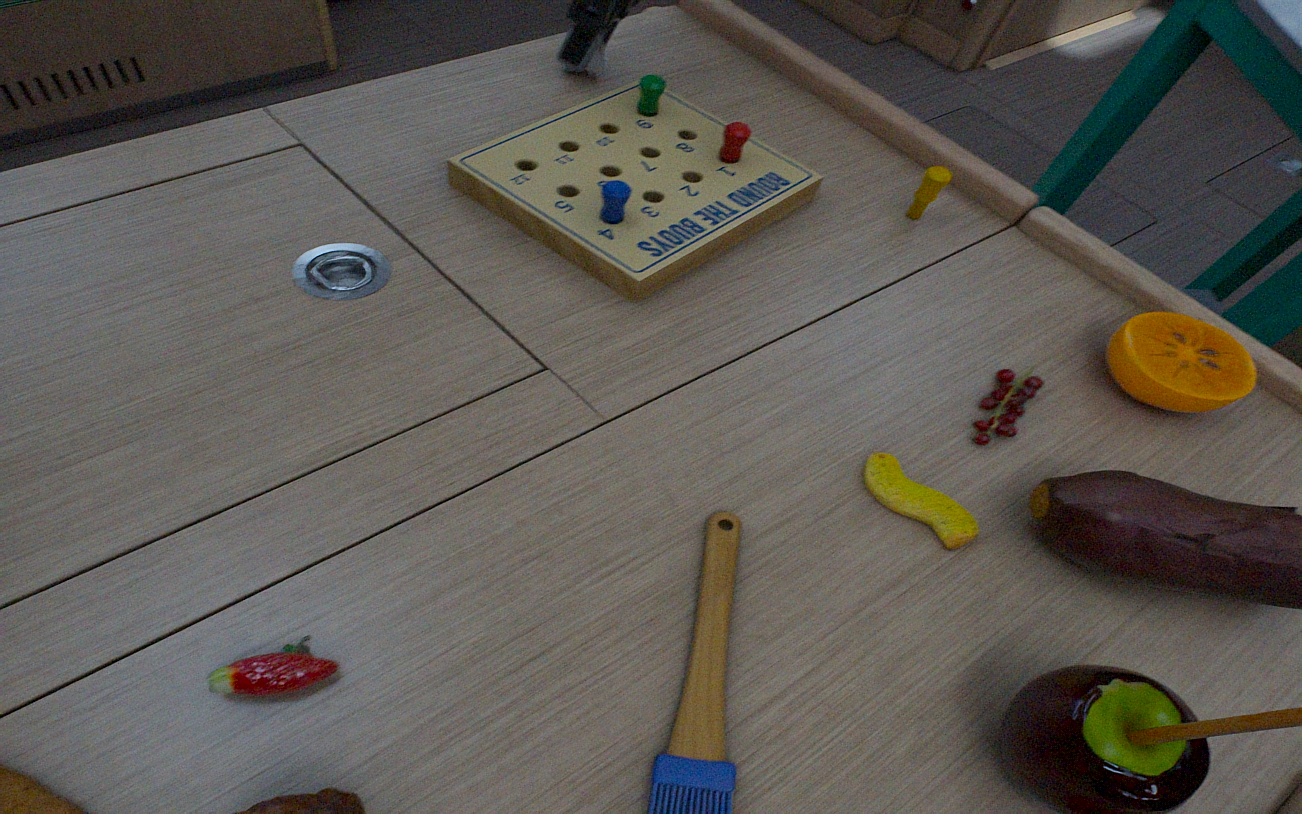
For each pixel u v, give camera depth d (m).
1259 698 0.439
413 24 1.884
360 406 0.469
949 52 2.044
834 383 0.524
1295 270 0.731
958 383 0.538
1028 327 0.576
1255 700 0.438
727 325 0.540
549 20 1.965
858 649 0.425
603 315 0.531
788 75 0.712
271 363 0.478
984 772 0.398
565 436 0.475
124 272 0.501
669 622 0.420
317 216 0.549
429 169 0.589
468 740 0.376
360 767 0.364
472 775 0.368
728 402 0.505
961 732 0.408
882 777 0.391
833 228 0.609
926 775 0.394
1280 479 0.528
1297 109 0.731
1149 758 0.345
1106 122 0.956
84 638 0.379
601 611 0.419
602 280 0.545
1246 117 2.124
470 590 0.416
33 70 1.423
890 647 0.428
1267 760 0.420
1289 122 0.739
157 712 0.365
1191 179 1.932
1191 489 0.513
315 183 0.566
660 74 0.692
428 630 0.402
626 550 0.440
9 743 0.351
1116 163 1.930
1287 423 0.556
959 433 0.514
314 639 0.392
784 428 0.499
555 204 0.551
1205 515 0.433
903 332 0.558
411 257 0.539
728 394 0.508
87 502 0.416
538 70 0.673
